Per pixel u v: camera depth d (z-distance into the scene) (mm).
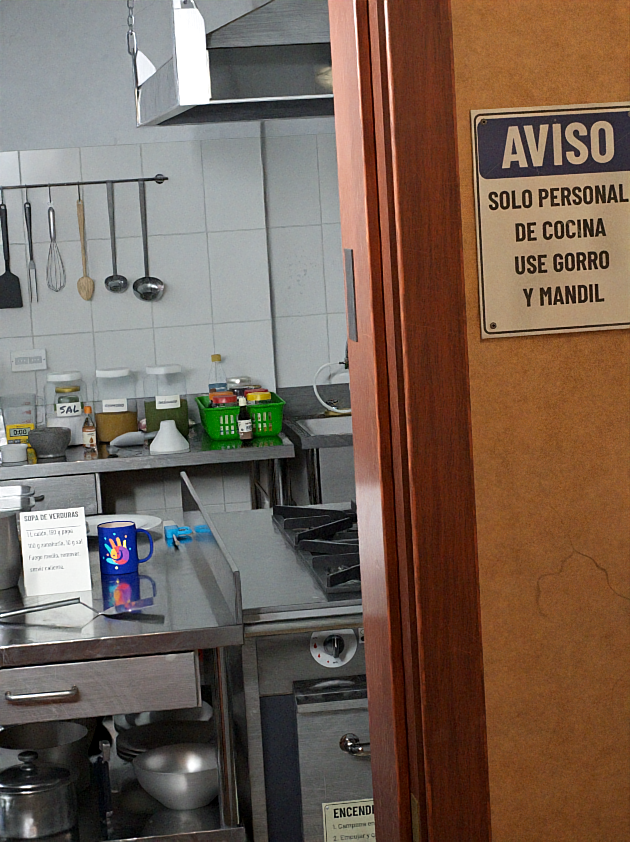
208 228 6691
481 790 1989
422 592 1957
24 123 6569
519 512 1975
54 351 6664
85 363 6684
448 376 1936
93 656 3655
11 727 4125
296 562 4240
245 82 3565
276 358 6874
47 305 6644
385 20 1892
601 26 1931
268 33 3601
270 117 4934
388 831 2205
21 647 3634
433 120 1905
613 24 1933
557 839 2019
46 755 3963
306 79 3580
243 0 6625
